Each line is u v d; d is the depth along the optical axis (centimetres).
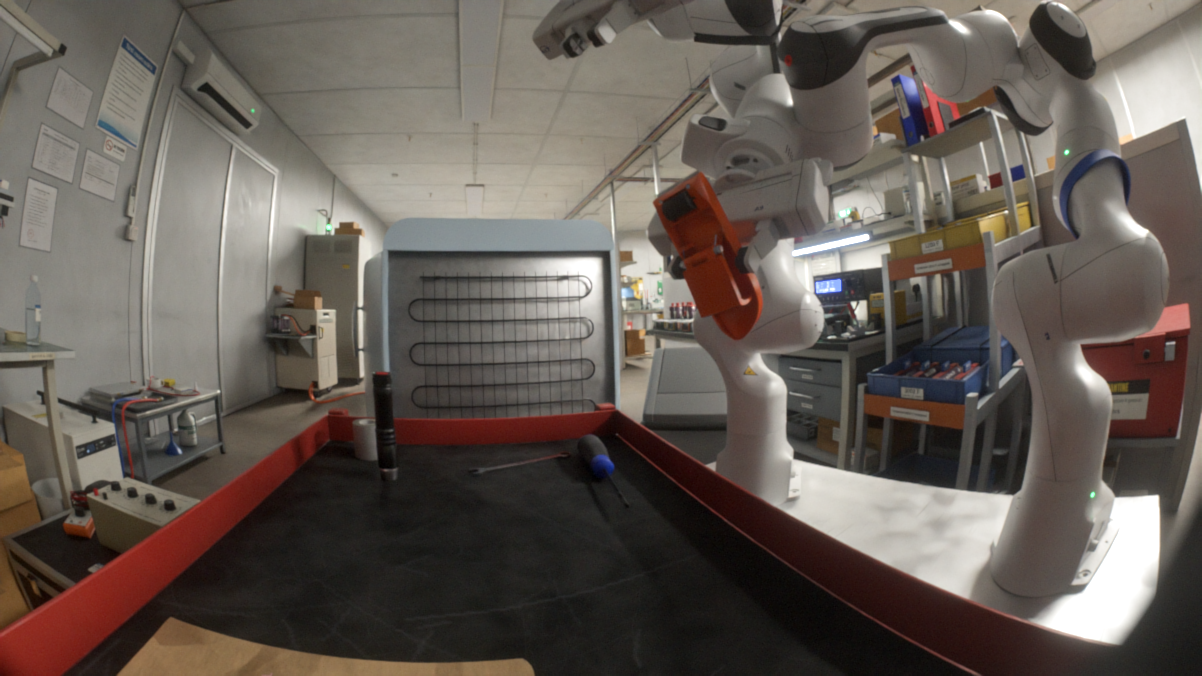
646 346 913.3
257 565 20.7
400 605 20.1
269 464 35.0
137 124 194.7
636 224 1171.9
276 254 430.2
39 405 89.6
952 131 114.3
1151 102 127.0
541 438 59.8
